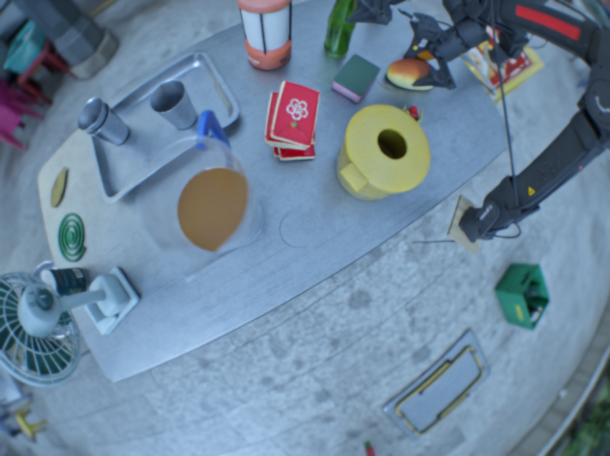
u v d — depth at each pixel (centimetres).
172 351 39.4
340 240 41.7
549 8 8.4
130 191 42.0
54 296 21.5
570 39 8.0
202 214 29.7
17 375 11.3
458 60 46.3
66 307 23.6
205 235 29.5
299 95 34.5
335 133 43.4
